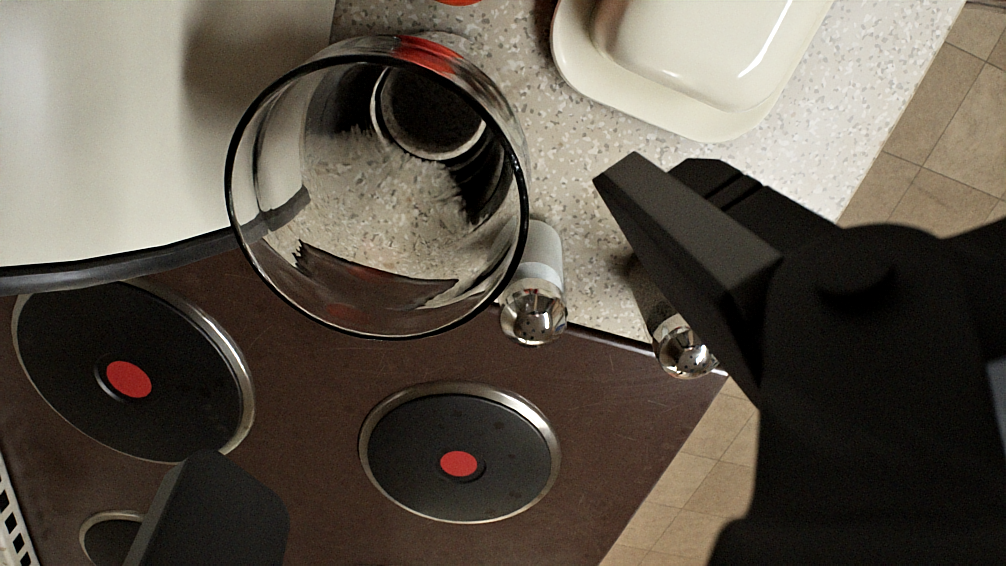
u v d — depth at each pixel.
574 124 0.294
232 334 0.385
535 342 0.261
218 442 0.432
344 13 0.271
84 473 0.478
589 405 0.402
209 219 0.236
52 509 0.512
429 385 0.395
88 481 0.483
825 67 0.271
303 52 0.245
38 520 0.524
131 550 0.074
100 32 0.165
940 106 1.122
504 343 0.377
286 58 0.234
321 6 0.246
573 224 0.323
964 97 1.108
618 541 1.923
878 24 0.259
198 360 0.389
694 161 0.069
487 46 0.276
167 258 0.222
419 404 0.399
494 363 0.386
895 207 1.246
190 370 0.394
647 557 1.966
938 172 1.196
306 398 0.412
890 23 0.258
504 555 0.501
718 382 0.386
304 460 0.448
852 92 0.277
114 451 0.458
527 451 0.418
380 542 0.500
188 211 0.225
